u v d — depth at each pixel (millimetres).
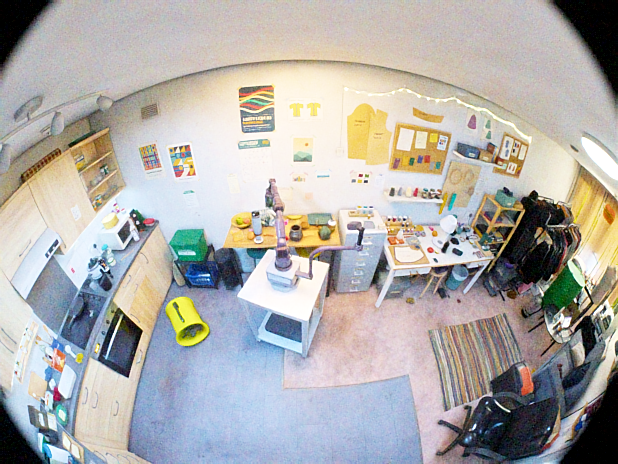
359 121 1665
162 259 2389
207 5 219
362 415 1459
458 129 1627
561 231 1550
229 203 2177
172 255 2643
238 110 1579
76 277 1352
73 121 1048
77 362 824
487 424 764
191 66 957
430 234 2268
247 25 404
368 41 586
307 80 1440
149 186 1973
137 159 1753
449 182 2004
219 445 1189
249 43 649
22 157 544
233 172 1956
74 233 1174
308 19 385
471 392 1379
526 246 1822
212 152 1809
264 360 1933
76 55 140
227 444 1211
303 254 2211
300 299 1519
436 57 570
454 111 1512
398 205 2236
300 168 1958
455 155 1815
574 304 1451
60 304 1059
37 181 687
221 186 2045
